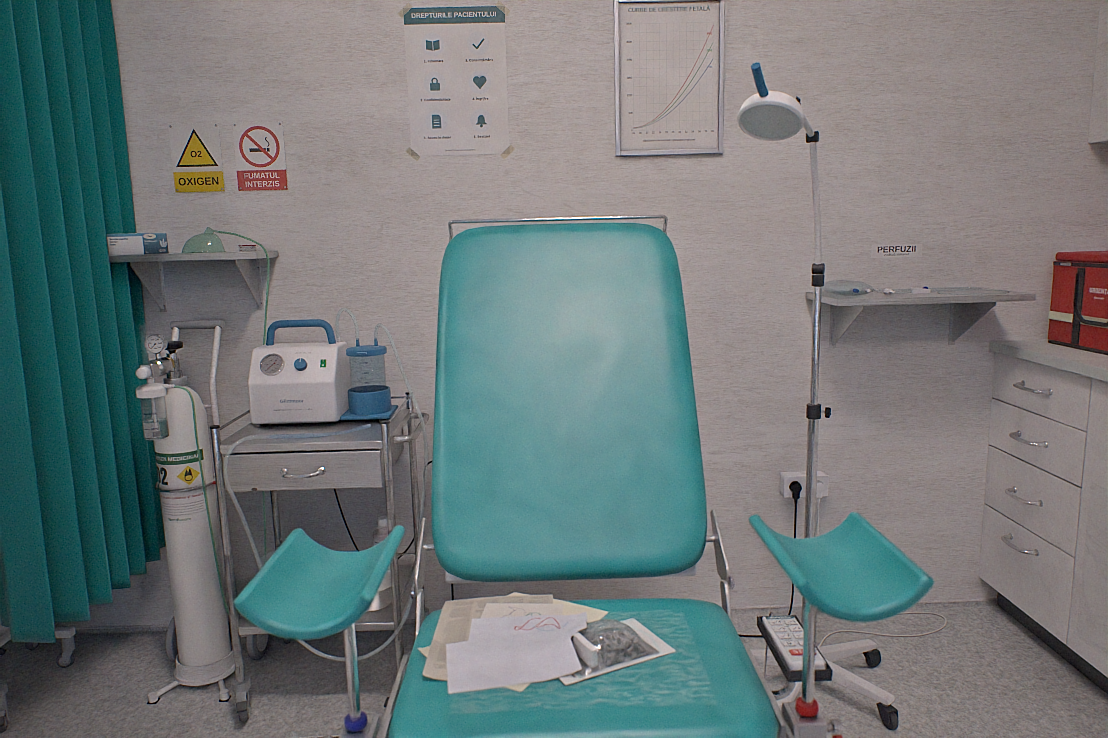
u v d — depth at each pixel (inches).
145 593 102.44
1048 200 95.75
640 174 94.37
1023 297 87.03
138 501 94.18
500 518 63.60
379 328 97.01
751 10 91.39
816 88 93.02
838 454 100.84
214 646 89.62
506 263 73.87
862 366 98.91
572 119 93.14
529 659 50.72
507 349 69.99
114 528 87.10
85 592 80.51
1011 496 92.99
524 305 71.90
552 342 70.26
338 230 94.89
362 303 96.45
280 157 93.18
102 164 87.42
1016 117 94.00
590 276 73.23
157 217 94.25
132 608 102.77
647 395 68.13
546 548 62.58
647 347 70.11
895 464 101.21
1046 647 93.86
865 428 100.31
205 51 91.12
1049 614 89.40
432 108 92.59
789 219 95.60
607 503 64.10
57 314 79.18
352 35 91.10
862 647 88.61
